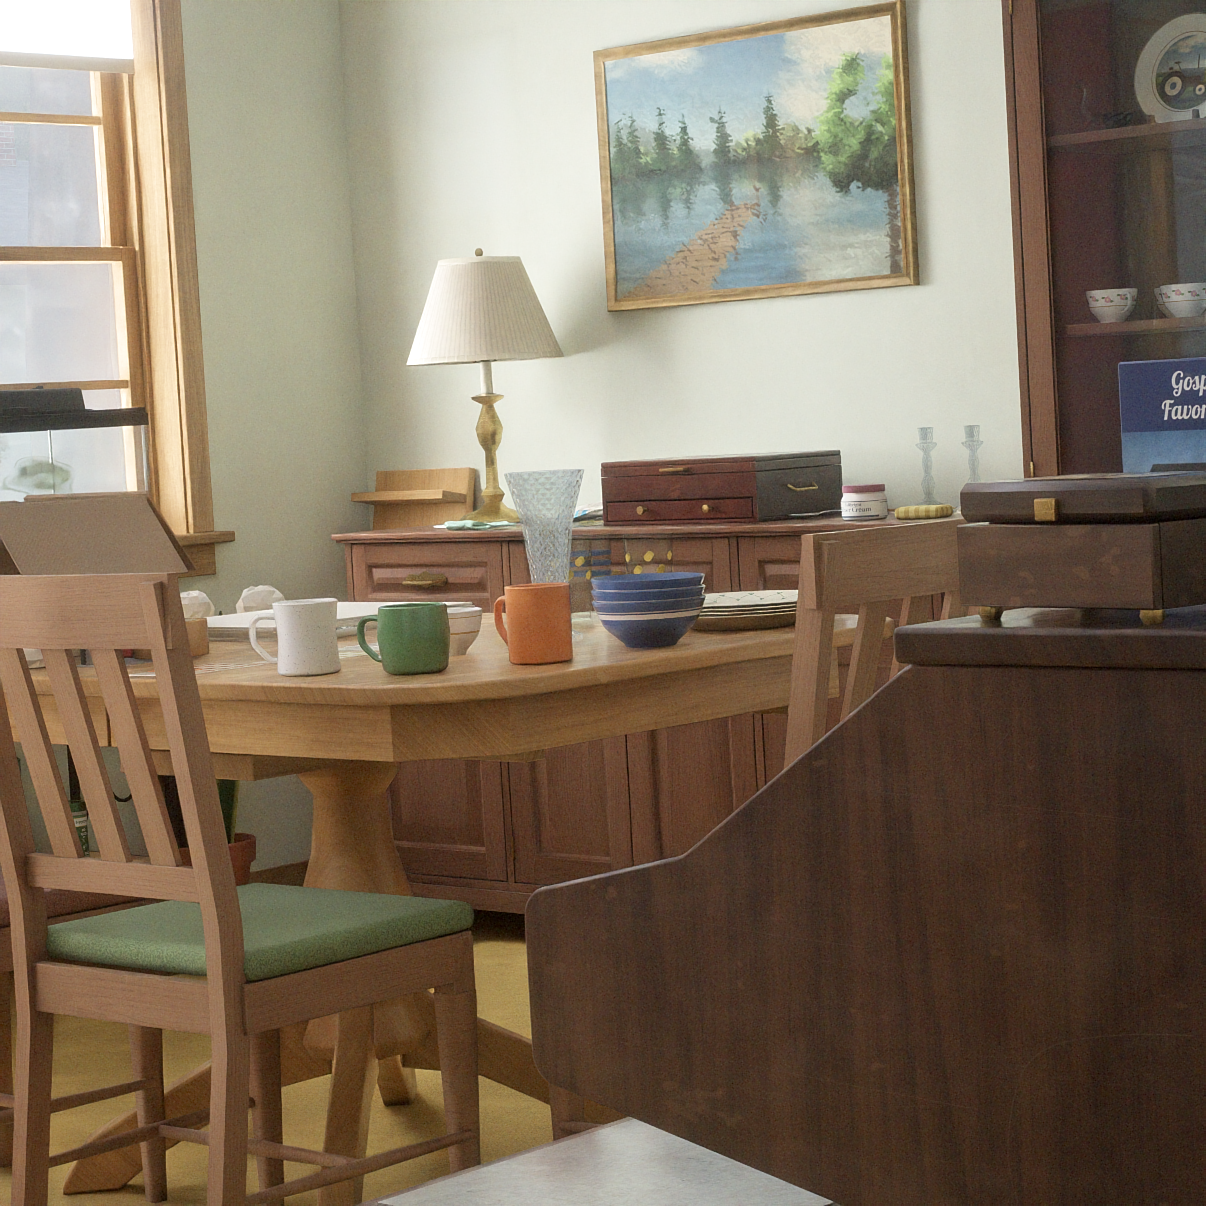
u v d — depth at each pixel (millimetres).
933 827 1600
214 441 6523
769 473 5596
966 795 1583
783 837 1670
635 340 6282
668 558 4311
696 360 6174
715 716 3853
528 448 6516
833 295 5923
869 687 3514
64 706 3487
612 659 3674
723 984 1709
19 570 4083
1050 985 1557
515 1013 5302
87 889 3568
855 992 1645
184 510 6462
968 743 1580
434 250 6658
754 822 1683
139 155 6464
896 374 5836
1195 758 1488
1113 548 1524
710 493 5636
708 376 6156
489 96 6506
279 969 3458
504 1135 4402
